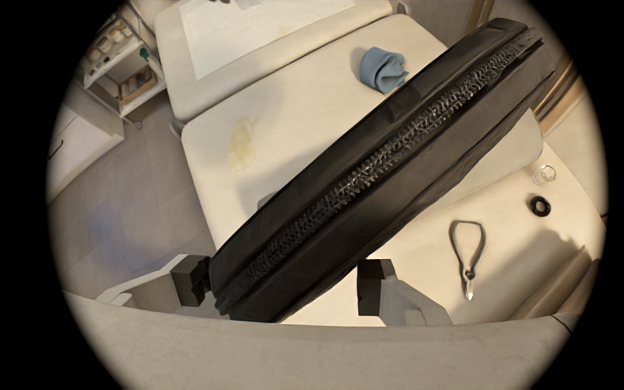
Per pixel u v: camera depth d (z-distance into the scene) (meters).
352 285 0.410
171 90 0.655
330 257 0.072
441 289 0.386
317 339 0.054
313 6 0.668
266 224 0.076
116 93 1.690
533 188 0.410
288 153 0.515
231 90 0.624
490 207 0.413
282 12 0.681
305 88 0.568
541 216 0.388
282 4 0.696
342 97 0.543
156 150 1.511
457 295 0.379
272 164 0.513
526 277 0.367
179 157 1.456
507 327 0.053
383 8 0.632
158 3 1.355
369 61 0.519
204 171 0.535
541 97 0.529
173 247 1.263
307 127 0.531
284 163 0.509
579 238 0.367
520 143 0.372
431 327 0.056
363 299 0.092
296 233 0.072
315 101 0.552
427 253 0.408
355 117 0.519
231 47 0.663
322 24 0.634
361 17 0.631
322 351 0.050
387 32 0.589
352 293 0.406
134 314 0.059
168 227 1.308
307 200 0.071
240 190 0.506
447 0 0.778
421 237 0.418
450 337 0.052
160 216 1.340
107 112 1.524
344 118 0.523
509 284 0.369
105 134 1.427
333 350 0.051
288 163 0.507
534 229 0.388
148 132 1.582
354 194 0.066
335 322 0.395
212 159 0.542
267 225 0.075
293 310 0.093
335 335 0.055
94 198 1.485
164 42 0.746
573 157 0.584
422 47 0.555
